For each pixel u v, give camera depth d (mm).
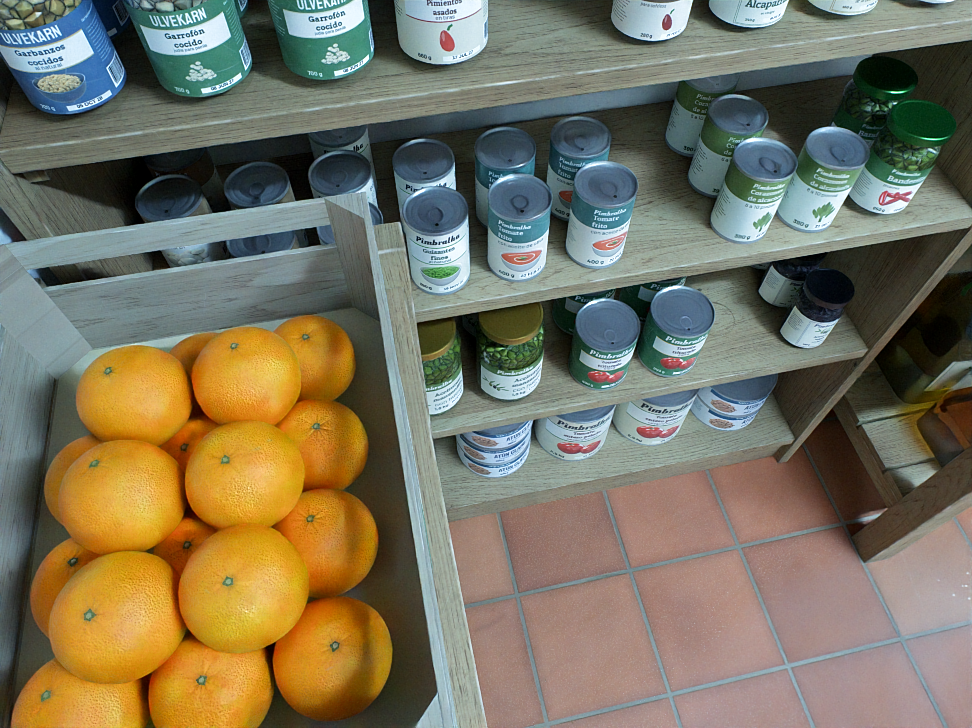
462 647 503
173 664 427
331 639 434
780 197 851
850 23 656
